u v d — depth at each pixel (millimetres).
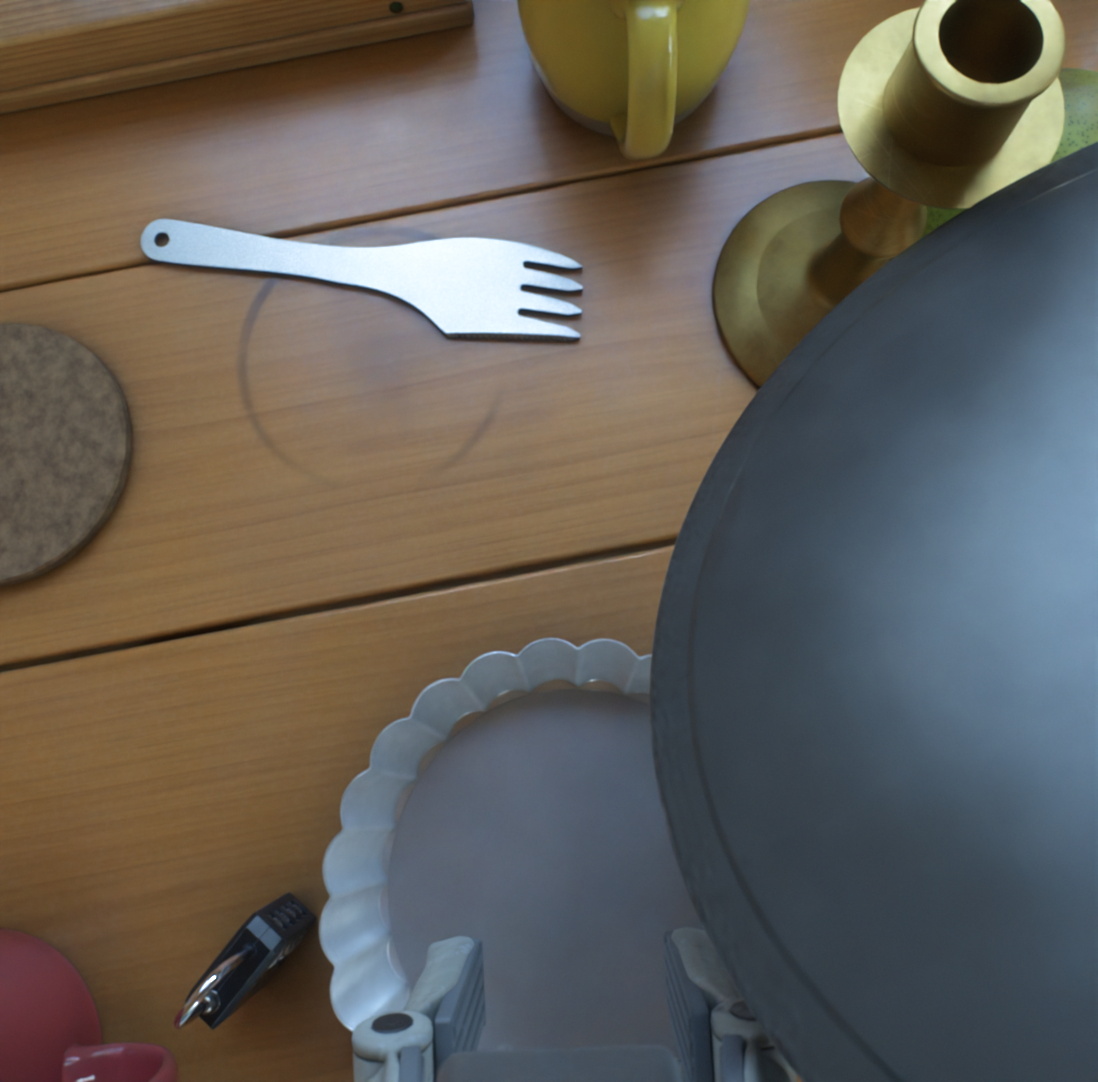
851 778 170
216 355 353
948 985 143
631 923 306
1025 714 158
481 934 307
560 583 331
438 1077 122
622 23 298
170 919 315
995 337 206
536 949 305
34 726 329
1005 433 191
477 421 344
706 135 362
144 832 320
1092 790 146
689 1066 192
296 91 374
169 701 329
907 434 205
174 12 343
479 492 339
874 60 243
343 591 334
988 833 151
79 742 327
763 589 205
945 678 170
